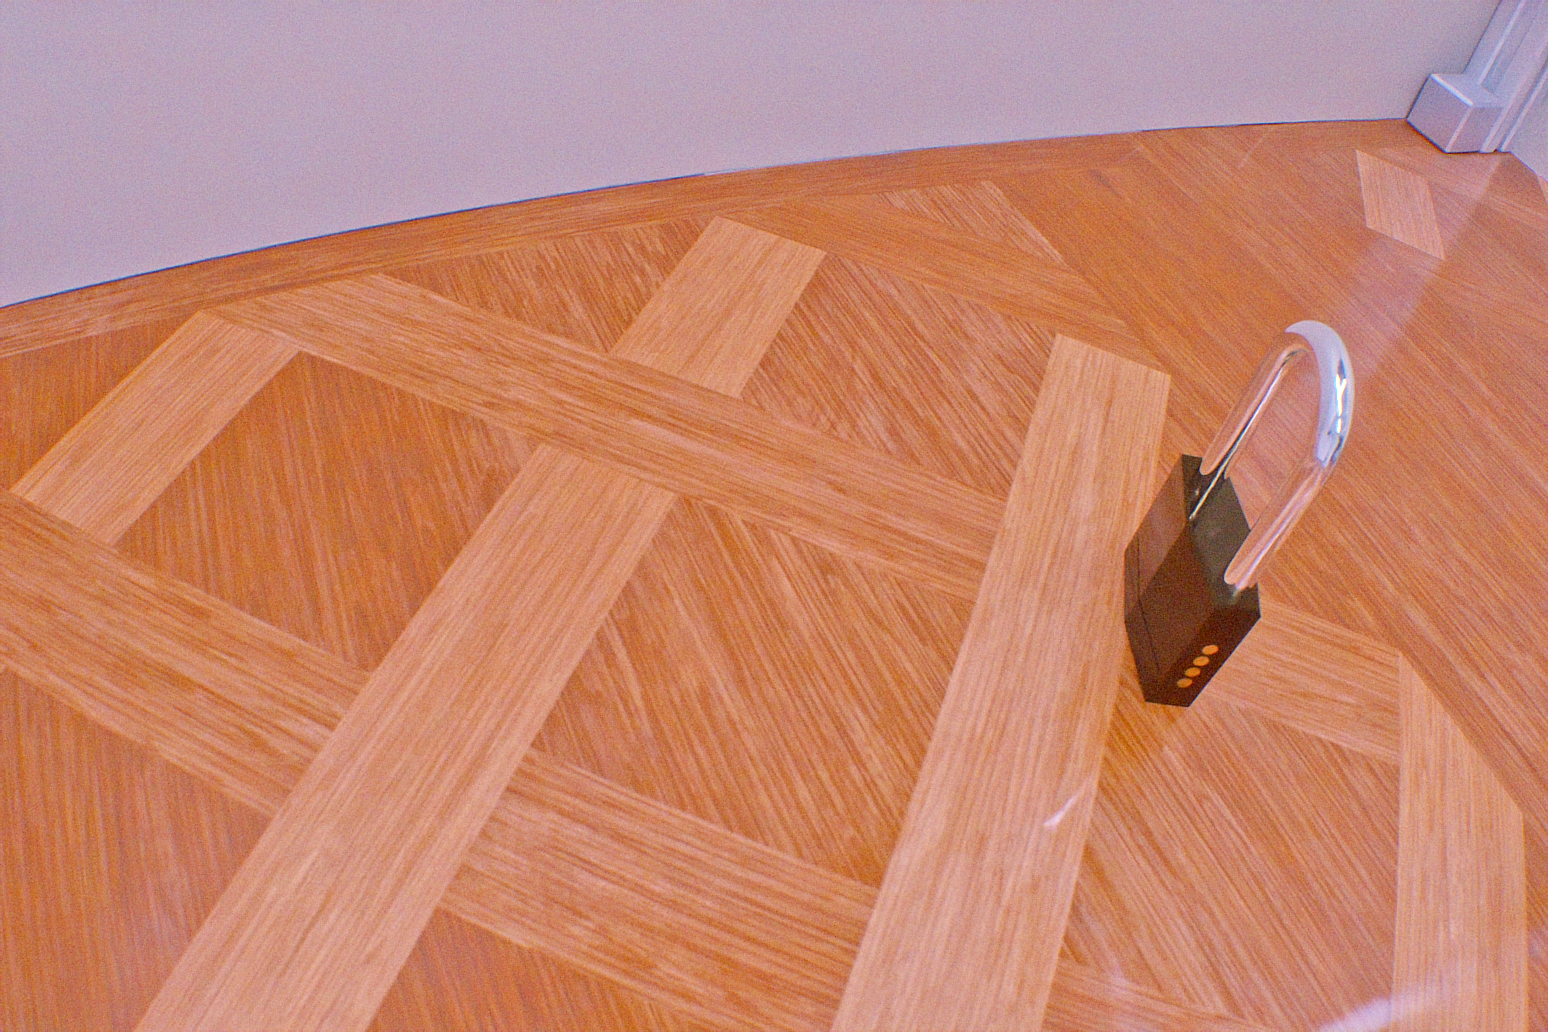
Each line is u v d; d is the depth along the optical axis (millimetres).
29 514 207
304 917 166
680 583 221
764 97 306
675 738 199
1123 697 218
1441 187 404
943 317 290
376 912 169
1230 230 346
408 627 205
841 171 331
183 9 215
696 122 303
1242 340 306
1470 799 212
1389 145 421
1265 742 215
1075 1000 176
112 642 192
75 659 188
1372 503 269
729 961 173
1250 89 388
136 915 160
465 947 168
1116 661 224
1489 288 357
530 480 233
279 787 180
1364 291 337
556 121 283
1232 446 203
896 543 236
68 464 217
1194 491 211
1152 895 190
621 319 271
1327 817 205
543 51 265
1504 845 205
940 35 313
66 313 247
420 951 166
